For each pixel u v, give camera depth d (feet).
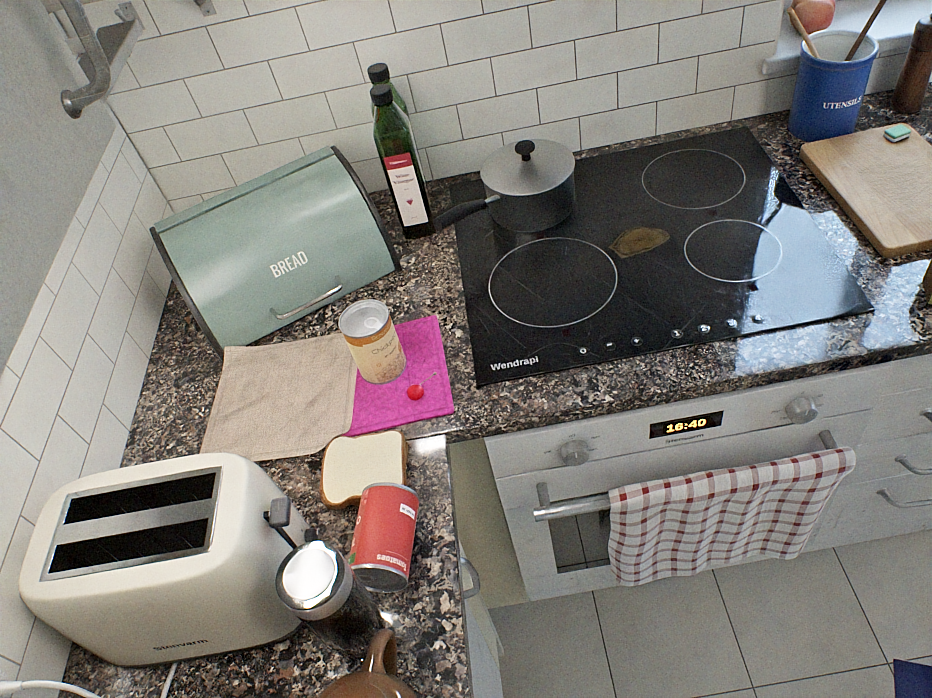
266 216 3.705
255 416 3.438
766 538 3.988
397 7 3.720
